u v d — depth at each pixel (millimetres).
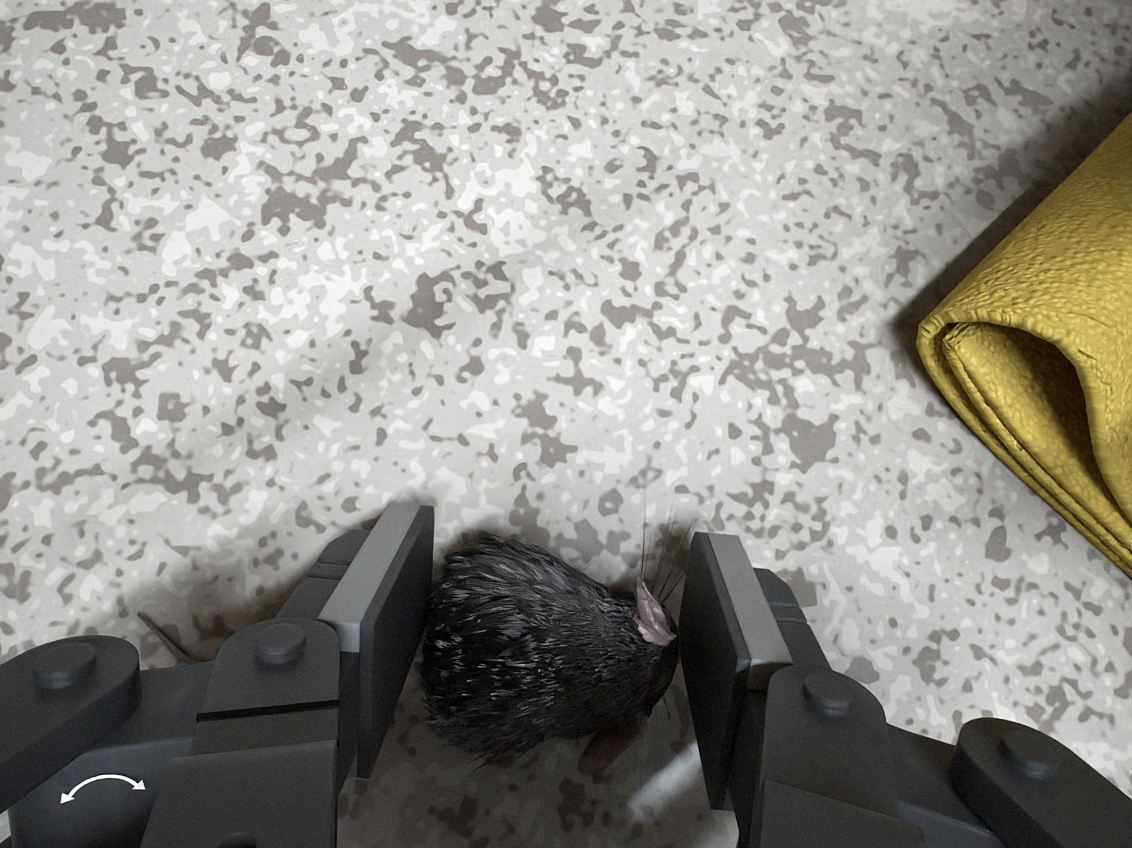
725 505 144
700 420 147
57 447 136
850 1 175
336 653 80
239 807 55
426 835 126
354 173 154
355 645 89
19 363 140
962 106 170
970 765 75
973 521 147
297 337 145
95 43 157
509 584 102
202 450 138
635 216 157
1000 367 138
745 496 144
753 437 147
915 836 58
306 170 154
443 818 127
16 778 64
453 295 150
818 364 152
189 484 137
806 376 151
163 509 135
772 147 164
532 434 144
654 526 141
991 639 141
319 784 57
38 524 133
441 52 163
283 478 138
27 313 142
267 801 55
